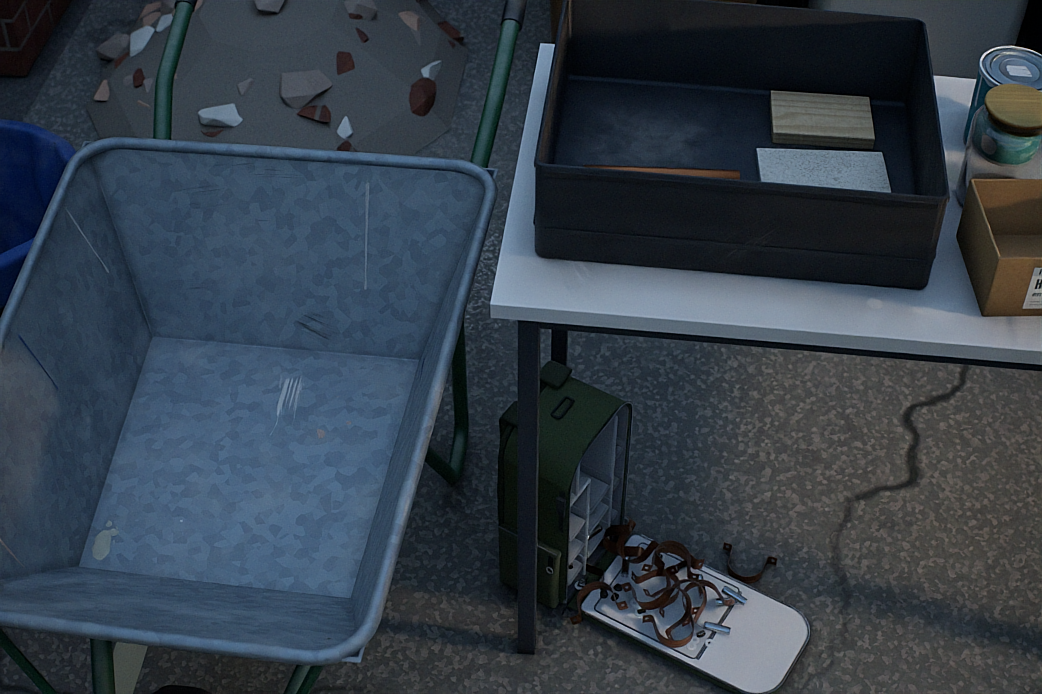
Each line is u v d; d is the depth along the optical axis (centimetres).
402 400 224.6
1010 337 171.8
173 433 220.1
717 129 197.4
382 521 193.2
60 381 207.5
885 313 174.5
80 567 202.7
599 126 197.8
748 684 224.0
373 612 165.5
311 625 178.4
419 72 321.5
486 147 239.8
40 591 181.7
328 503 211.1
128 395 223.9
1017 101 178.5
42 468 199.5
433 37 331.4
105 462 214.6
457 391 252.2
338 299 228.4
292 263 227.4
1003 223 182.1
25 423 197.7
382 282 226.8
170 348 232.1
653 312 174.7
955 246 182.6
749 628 231.0
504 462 219.5
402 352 230.0
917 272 175.0
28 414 198.7
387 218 223.6
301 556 204.8
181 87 309.1
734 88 203.1
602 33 199.8
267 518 209.3
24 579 188.7
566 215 175.6
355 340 230.3
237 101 304.9
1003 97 179.0
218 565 203.6
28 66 334.6
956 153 195.2
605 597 234.3
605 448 227.5
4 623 164.7
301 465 215.9
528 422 193.1
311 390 226.0
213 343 232.8
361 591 187.4
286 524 208.6
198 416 222.4
